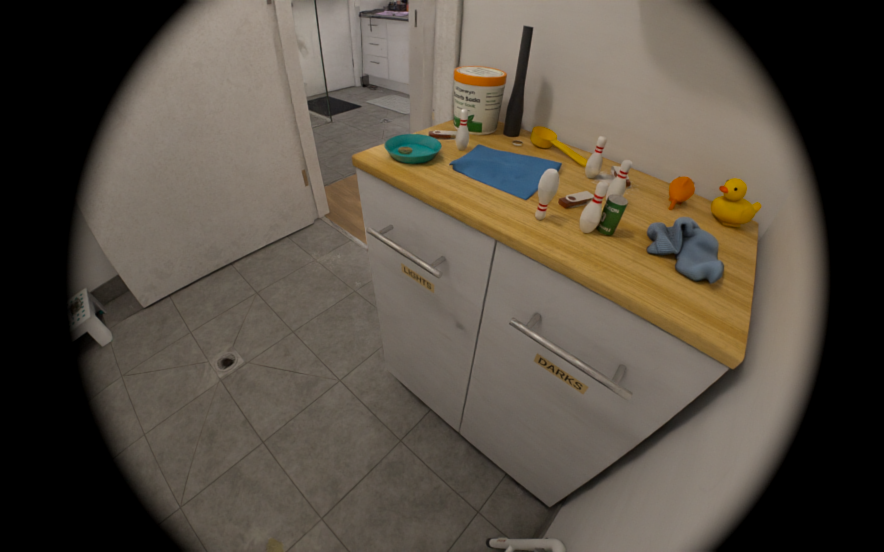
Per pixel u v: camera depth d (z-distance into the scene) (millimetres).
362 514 837
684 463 334
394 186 536
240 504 820
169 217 1191
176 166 1123
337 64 3461
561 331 459
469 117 640
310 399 1065
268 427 987
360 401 1072
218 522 777
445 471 932
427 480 911
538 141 620
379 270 738
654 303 348
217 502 814
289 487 869
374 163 551
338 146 2492
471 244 490
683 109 500
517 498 885
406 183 512
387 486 893
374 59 3559
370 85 3823
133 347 1141
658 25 457
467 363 690
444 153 592
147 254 1187
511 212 462
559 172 562
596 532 446
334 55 3378
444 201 477
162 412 979
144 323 1227
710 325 329
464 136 580
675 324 334
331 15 3110
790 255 349
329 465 923
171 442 914
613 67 538
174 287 1338
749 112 434
